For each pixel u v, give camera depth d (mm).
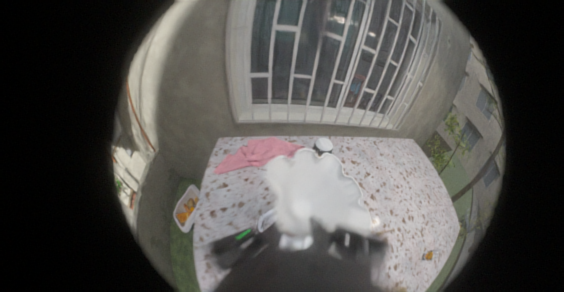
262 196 428
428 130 1249
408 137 1240
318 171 247
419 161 792
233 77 510
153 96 269
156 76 202
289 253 56
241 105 715
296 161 214
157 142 520
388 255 287
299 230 132
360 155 700
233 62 459
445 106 904
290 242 323
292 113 844
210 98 517
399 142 931
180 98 421
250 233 77
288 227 119
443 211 419
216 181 415
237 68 528
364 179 573
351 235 76
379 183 567
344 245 85
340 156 663
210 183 398
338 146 722
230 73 460
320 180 250
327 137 765
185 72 333
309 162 236
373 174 606
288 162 192
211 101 532
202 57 330
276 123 769
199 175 1022
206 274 126
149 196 316
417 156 841
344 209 203
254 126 747
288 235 300
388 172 636
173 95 379
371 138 864
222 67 420
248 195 416
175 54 214
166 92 332
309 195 252
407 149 881
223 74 450
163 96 332
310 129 865
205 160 872
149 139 440
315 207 239
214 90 493
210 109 565
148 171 377
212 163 469
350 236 76
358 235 73
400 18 259
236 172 473
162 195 534
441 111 972
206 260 173
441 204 468
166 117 442
